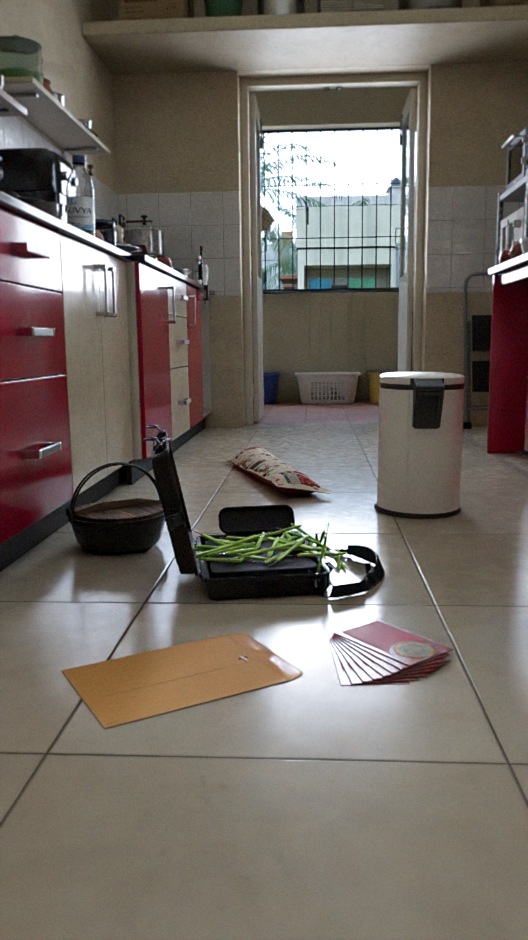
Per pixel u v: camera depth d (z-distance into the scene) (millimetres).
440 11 3947
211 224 4767
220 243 4783
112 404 2628
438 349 4813
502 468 3248
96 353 2435
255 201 4955
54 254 2041
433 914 722
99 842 832
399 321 5460
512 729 1064
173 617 1517
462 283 4735
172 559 1927
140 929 708
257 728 1075
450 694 1172
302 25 3997
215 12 4087
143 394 2901
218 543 1779
